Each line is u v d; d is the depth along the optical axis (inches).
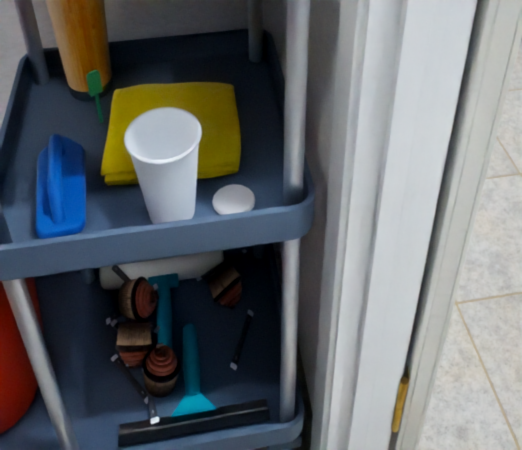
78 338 41.83
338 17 25.18
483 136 24.43
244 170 30.41
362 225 26.23
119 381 39.55
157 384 37.62
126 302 40.55
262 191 29.34
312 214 27.65
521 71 75.73
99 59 33.40
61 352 41.07
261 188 29.49
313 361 38.71
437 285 29.24
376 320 29.27
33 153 31.39
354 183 24.83
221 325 42.53
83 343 41.55
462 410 44.52
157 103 32.82
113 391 39.06
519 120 68.76
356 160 24.18
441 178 25.95
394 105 22.44
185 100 33.61
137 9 37.51
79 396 38.82
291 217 26.87
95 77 31.68
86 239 25.57
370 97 22.62
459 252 28.03
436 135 24.17
